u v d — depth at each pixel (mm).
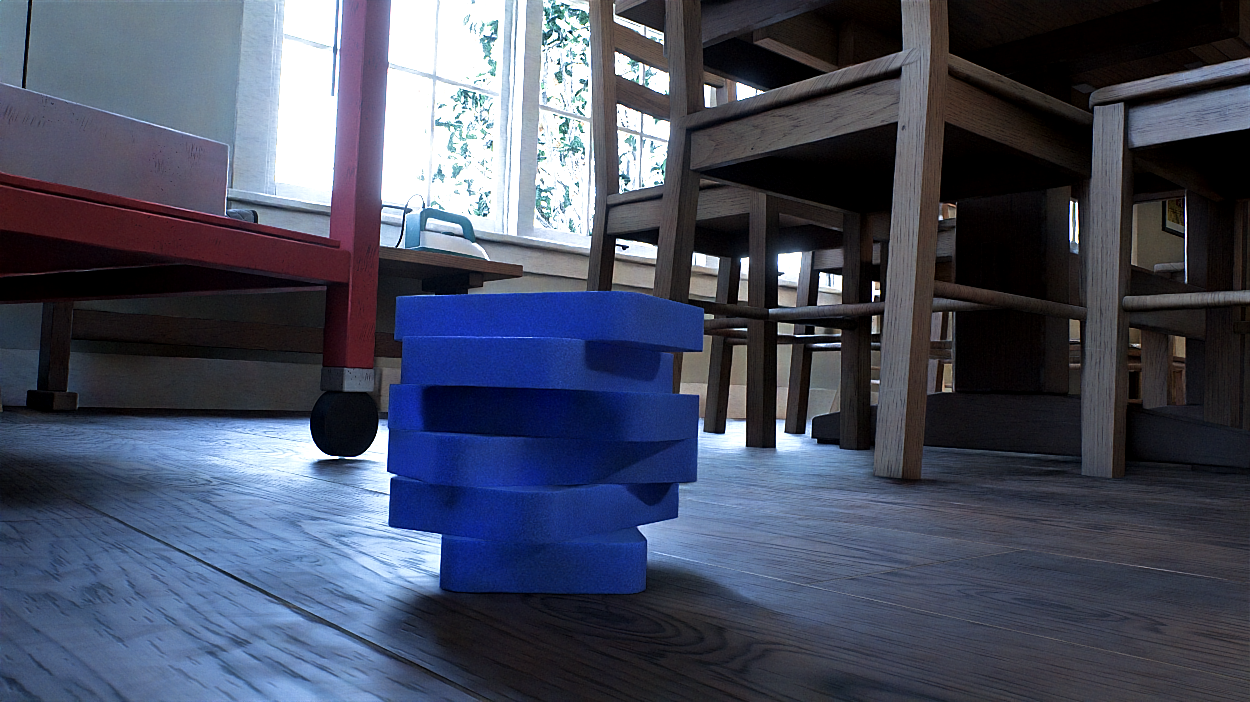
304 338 2536
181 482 687
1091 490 895
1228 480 1104
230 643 268
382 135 986
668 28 1300
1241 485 1031
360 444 968
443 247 2705
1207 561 482
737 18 1511
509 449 363
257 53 2662
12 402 2265
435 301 396
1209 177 1300
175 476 729
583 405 364
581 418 364
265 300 2679
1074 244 2528
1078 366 2686
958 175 1405
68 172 857
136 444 1072
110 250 762
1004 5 1559
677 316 389
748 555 451
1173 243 7125
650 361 418
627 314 357
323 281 934
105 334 2224
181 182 949
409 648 269
